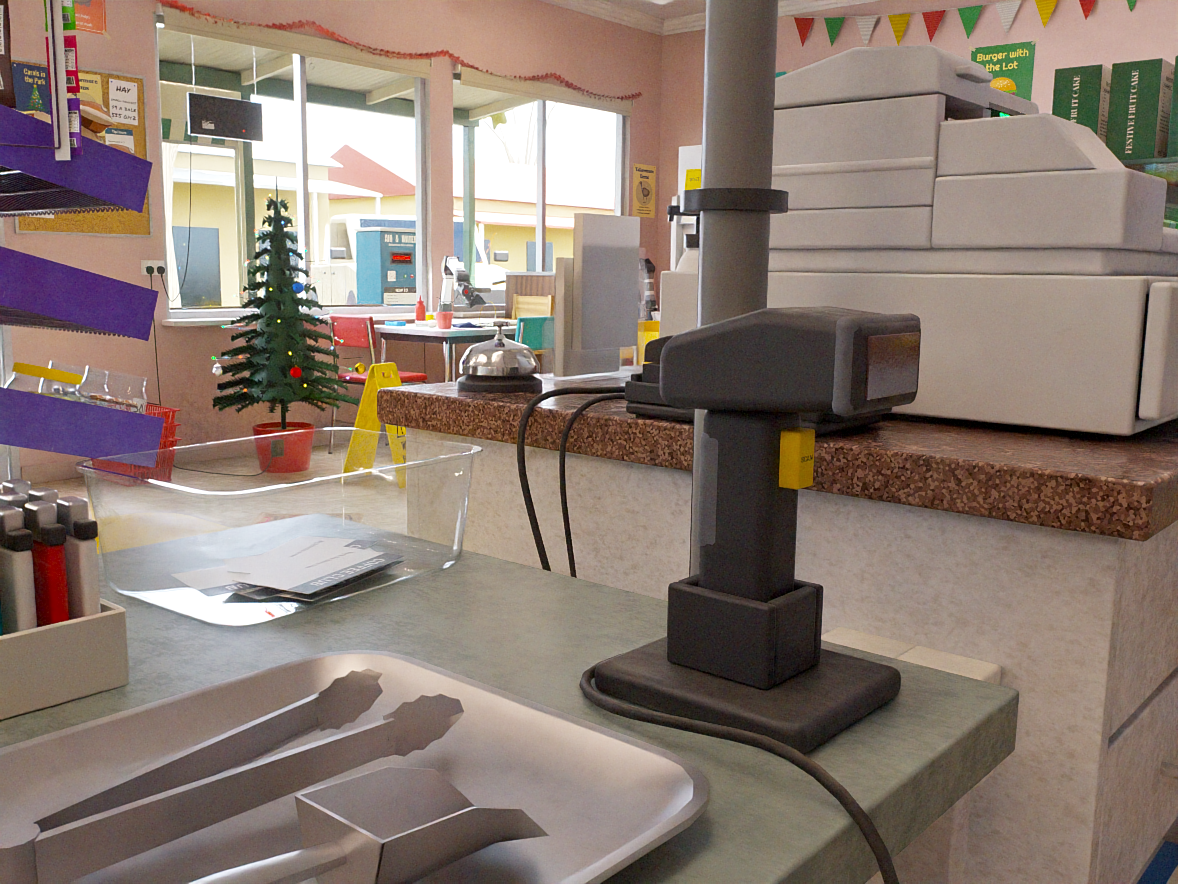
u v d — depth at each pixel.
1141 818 0.773
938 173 0.852
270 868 0.285
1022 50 7.087
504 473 0.981
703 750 0.423
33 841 0.309
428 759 0.410
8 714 0.443
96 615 0.468
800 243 0.933
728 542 0.460
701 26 8.636
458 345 7.584
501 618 0.581
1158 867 1.005
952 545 0.714
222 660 0.514
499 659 0.520
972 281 0.807
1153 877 0.988
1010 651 0.696
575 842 0.351
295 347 5.778
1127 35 6.679
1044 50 7.001
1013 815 0.707
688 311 0.977
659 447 0.838
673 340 0.450
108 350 5.718
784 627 0.451
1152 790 0.790
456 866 0.336
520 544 0.977
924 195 0.858
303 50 6.353
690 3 8.242
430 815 0.348
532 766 0.404
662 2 6.651
